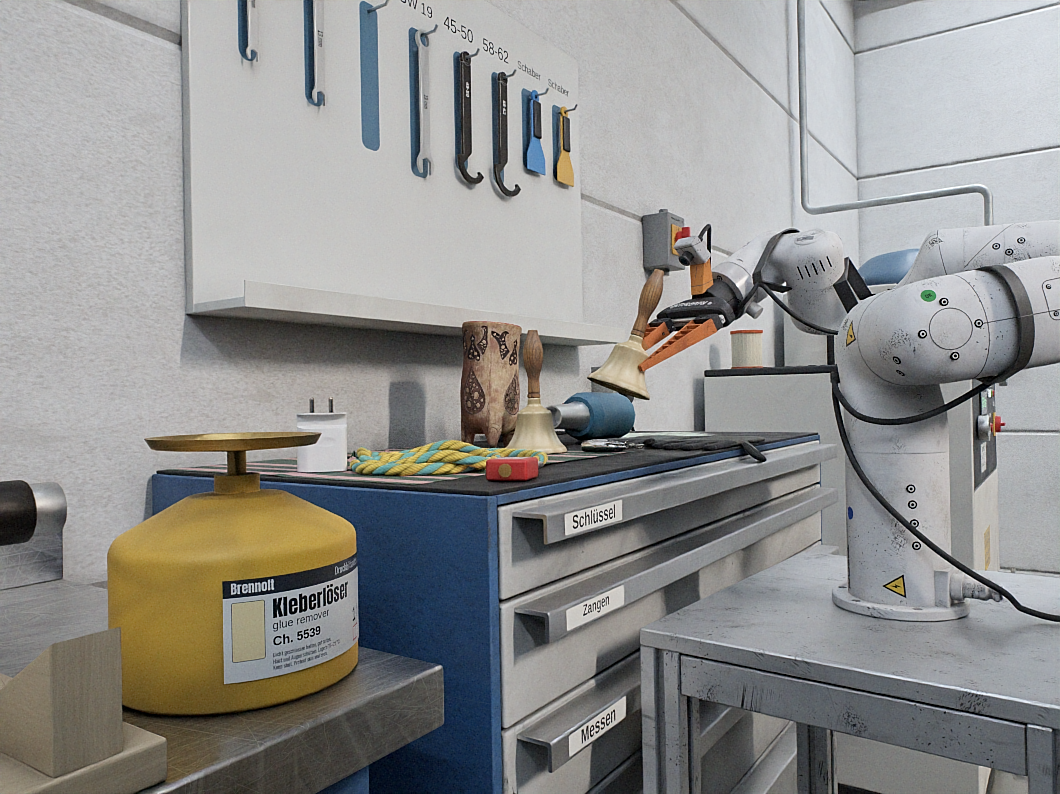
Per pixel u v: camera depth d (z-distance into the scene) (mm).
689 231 1931
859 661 634
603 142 1798
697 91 2262
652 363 974
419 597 669
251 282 884
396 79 1222
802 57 2993
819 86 3386
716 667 692
